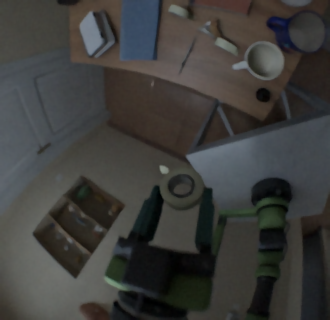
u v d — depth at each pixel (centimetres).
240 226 122.3
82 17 28.5
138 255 8.0
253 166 42.9
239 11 17.7
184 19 24.4
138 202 119.5
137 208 115.4
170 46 31.3
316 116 23.7
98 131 167.3
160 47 32.3
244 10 17.0
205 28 24.0
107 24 28.5
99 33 28.1
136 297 6.5
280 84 26.1
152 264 7.4
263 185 42.3
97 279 66.2
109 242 89.3
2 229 53.9
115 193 119.5
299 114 82.1
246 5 15.9
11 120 56.6
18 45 33.6
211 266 8.2
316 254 129.4
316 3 8.8
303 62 56.1
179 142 159.5
